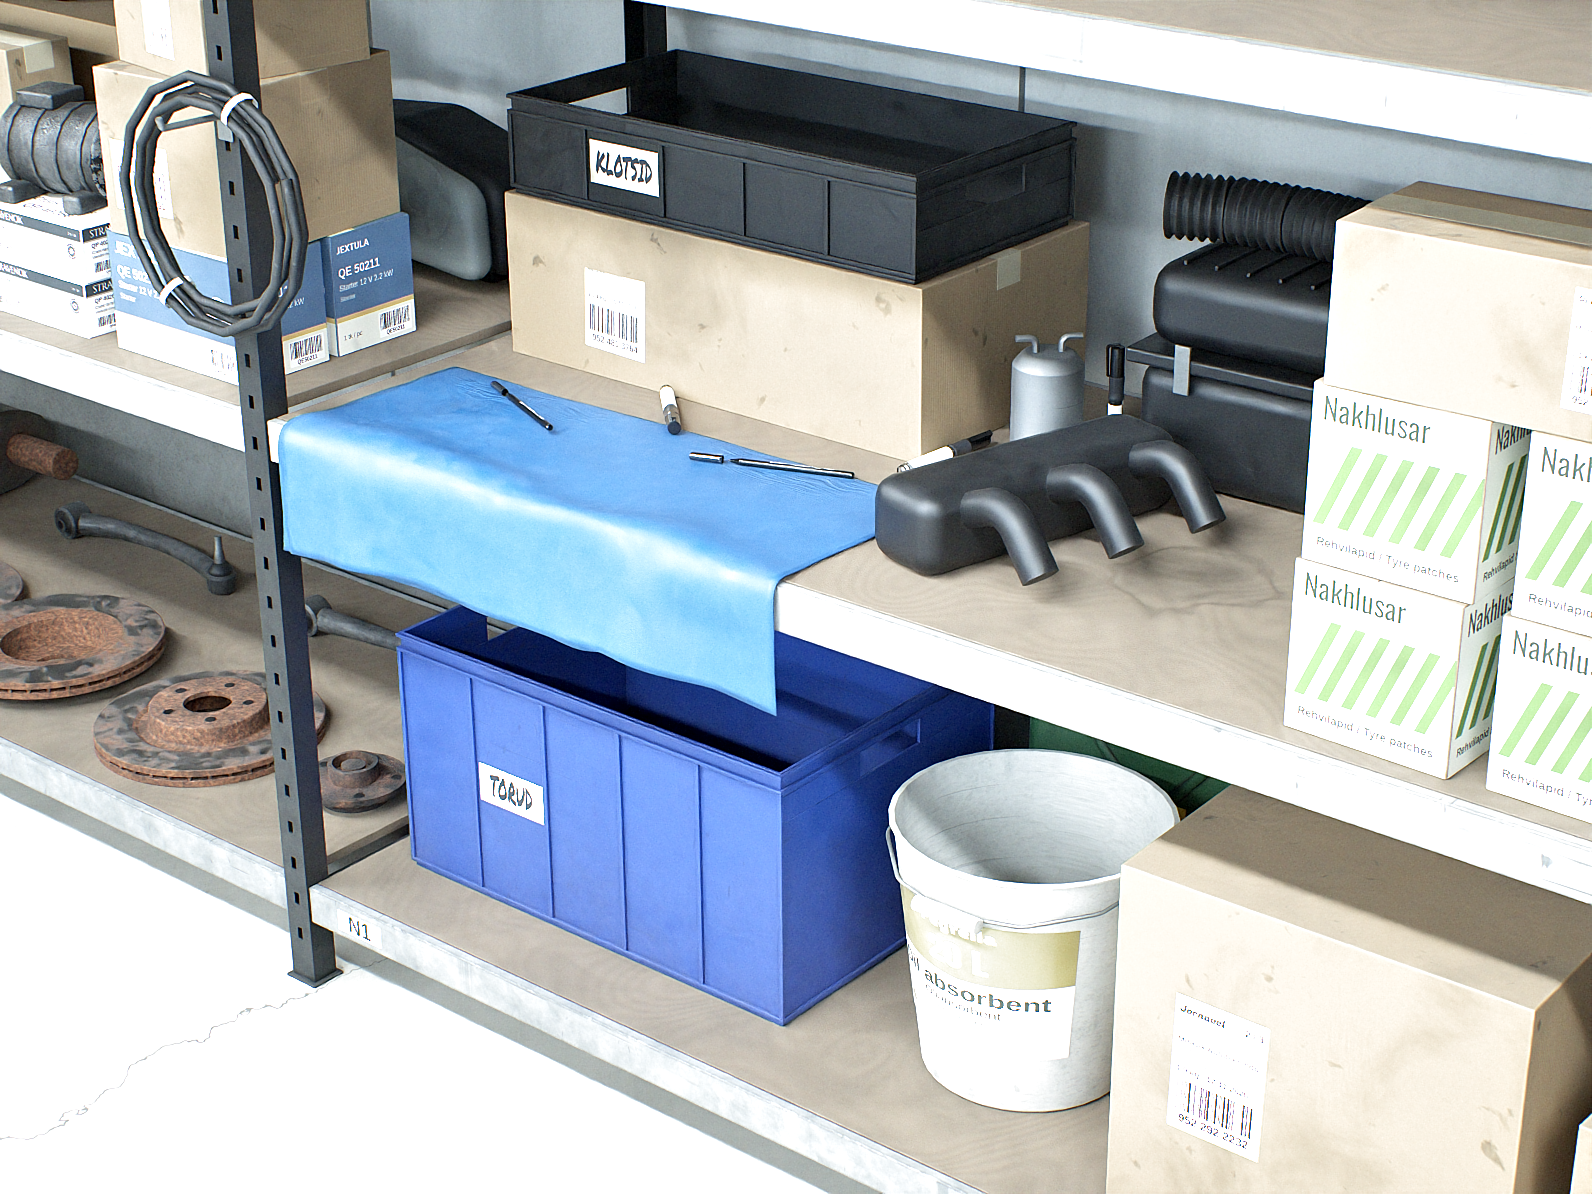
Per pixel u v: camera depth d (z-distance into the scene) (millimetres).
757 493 2909
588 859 3209
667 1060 3041
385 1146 3121
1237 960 2560
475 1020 3360
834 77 3470
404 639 3290
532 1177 3065
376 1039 3322
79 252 3359
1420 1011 2448
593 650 2883
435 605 4323
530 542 2886
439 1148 3117
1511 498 2253
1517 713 2253
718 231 3066
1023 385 2923
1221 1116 2635
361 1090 3223
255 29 3124
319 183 3241
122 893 3647
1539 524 2186
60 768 3674
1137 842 3003
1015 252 3027
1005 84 3306
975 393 3037
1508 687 2251
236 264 3069
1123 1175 2741
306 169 3218
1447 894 2555
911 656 2610
